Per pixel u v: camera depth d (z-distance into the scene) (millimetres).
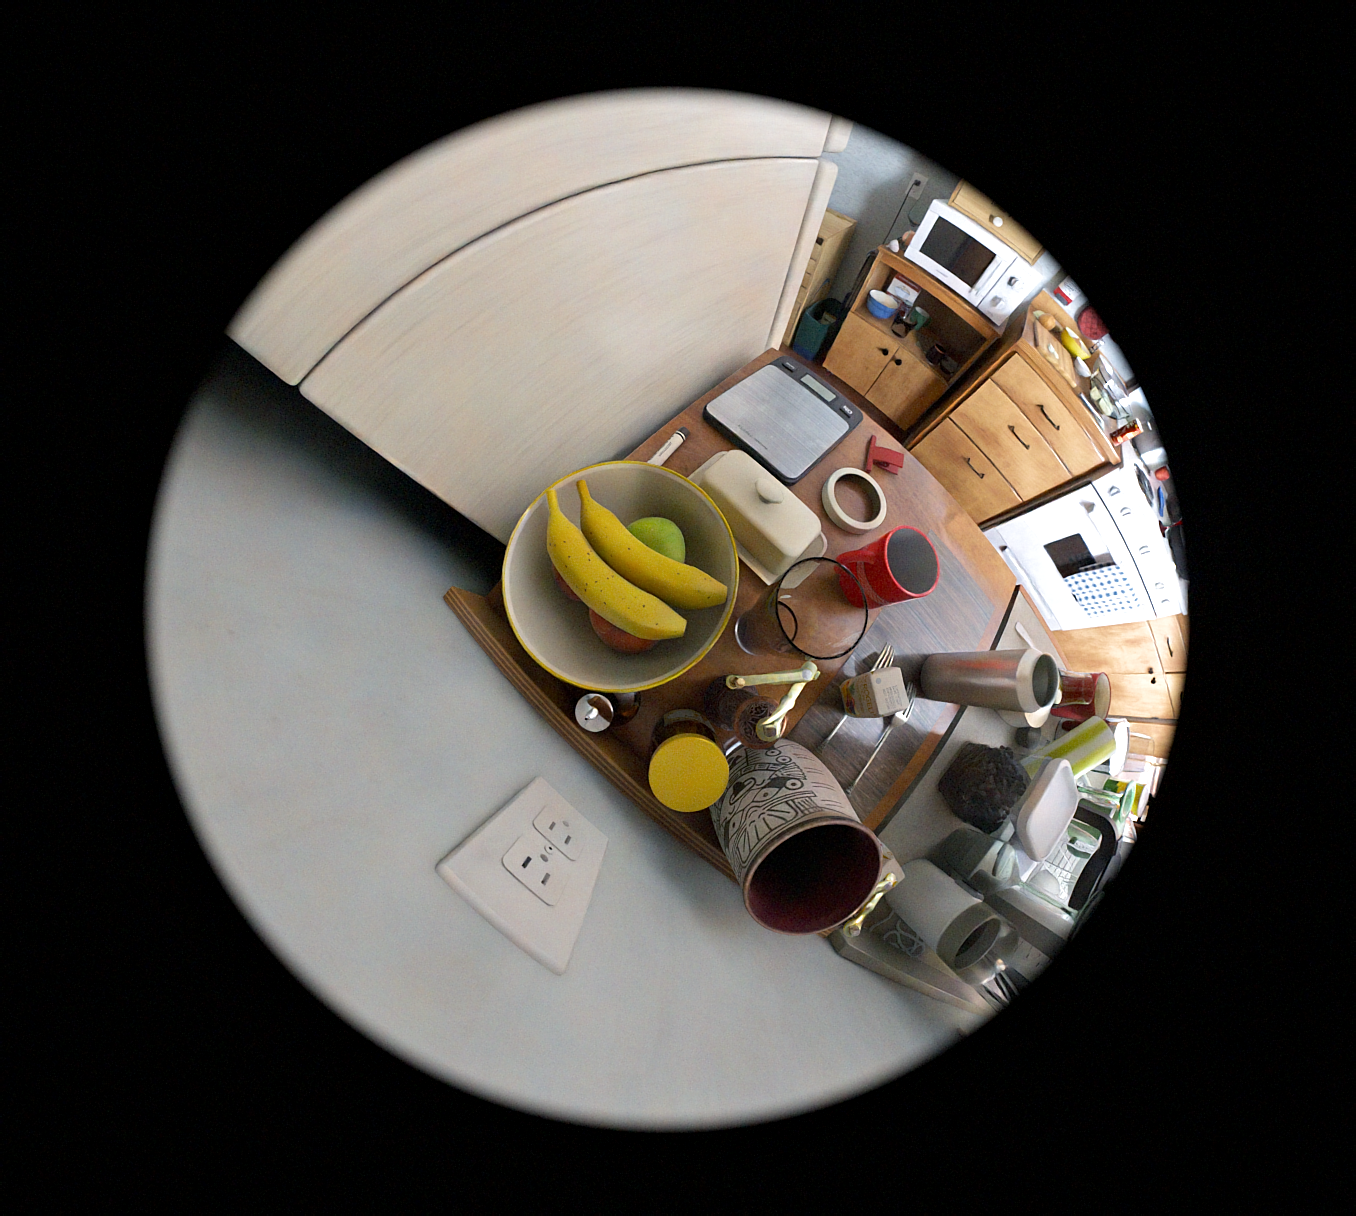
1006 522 1008
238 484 104
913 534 294
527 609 298
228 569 79
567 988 77
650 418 416
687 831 269
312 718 88
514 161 73
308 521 166
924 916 228
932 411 1234
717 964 137
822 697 353
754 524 324
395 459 182
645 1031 72
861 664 358
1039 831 180
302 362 85
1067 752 250
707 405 391
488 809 140
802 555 373
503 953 75
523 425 262
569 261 157
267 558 109
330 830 64
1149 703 624
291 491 161
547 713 287
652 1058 60
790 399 394
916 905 248
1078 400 467
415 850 87
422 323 125
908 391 1151
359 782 89
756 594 373
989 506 1075
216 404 96
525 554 302
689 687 358
